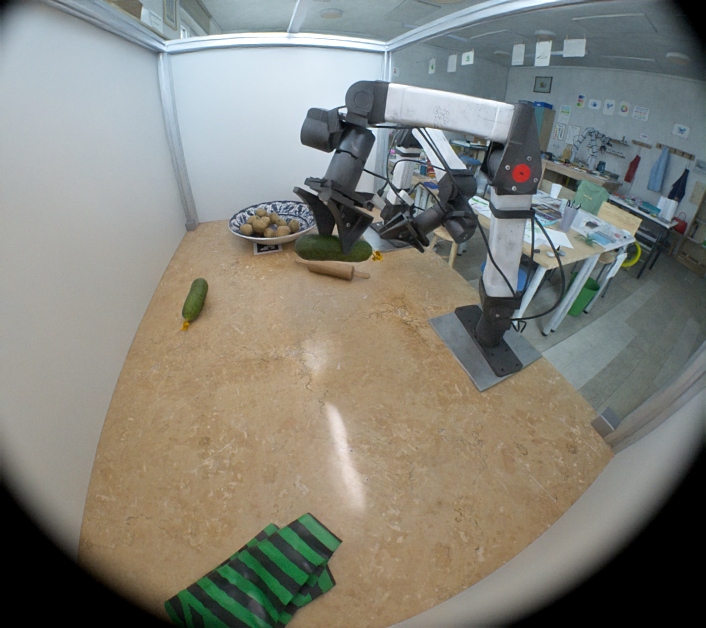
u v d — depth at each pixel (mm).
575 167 2731
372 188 1189
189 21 2318
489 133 300
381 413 374
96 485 200
